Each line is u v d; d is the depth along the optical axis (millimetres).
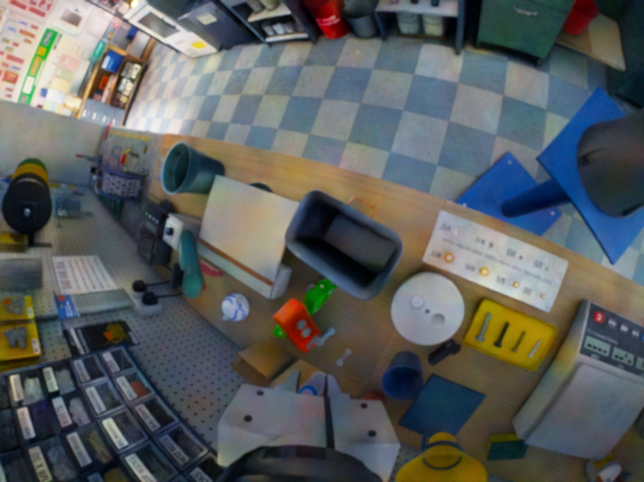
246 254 589
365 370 526
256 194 580
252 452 85
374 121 1433
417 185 1320
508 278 378
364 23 1286
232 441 118
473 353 424
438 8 942
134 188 1002
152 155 1065
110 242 965
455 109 1215
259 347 583
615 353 230
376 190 531
